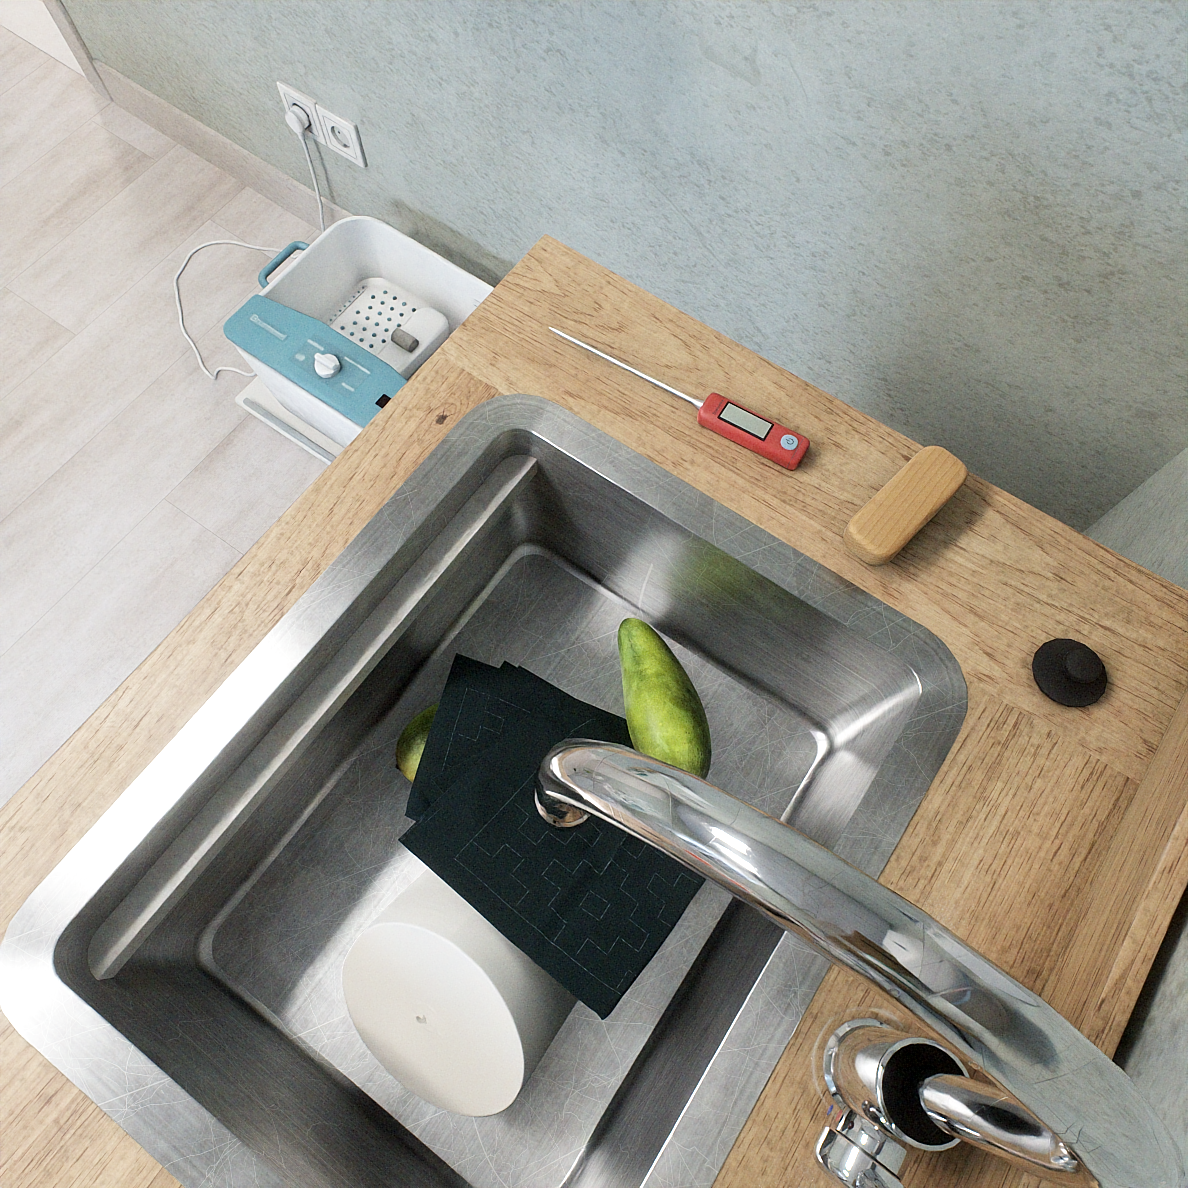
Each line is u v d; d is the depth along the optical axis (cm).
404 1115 62.3
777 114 100.6
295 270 150.2
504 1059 52.2
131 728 55.9
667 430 64.3
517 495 67.4
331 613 58.7
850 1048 46.6
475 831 56.6
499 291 68.7
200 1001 60.1
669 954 66.2
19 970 50.7
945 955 20.7
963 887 52.9
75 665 150.8
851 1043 47.0
